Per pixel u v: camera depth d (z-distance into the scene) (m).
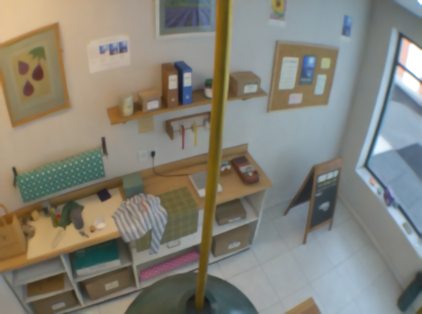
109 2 1.523
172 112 2.239
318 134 3.075
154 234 2.250
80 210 2.098
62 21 1.479
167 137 2.369
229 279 2.924
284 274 2.938
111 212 2.254
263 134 2.750
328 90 2.674
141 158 2.389
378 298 2.625
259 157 2.931
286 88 2.468
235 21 1.904
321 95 2.684
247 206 2.895
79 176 2.066
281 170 3.205
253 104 2.474
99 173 2.121
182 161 2.557
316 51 2.296
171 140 2.403
